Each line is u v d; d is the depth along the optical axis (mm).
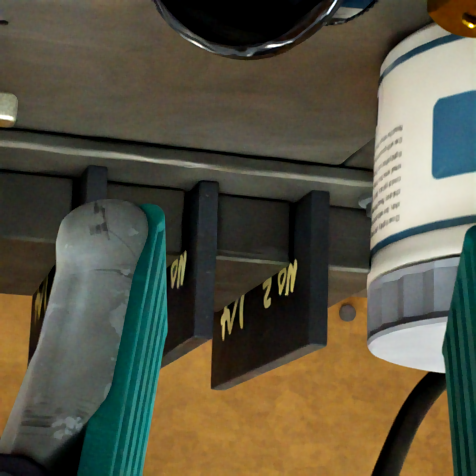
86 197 408
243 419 639
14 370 615
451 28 189
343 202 443
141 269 165
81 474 144
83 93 366
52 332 159
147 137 402
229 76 350
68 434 148
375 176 324
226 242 433
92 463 145
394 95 316
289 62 339
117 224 169
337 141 400
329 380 655
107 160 406
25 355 618
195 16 223
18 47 335
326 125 386
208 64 342
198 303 413
